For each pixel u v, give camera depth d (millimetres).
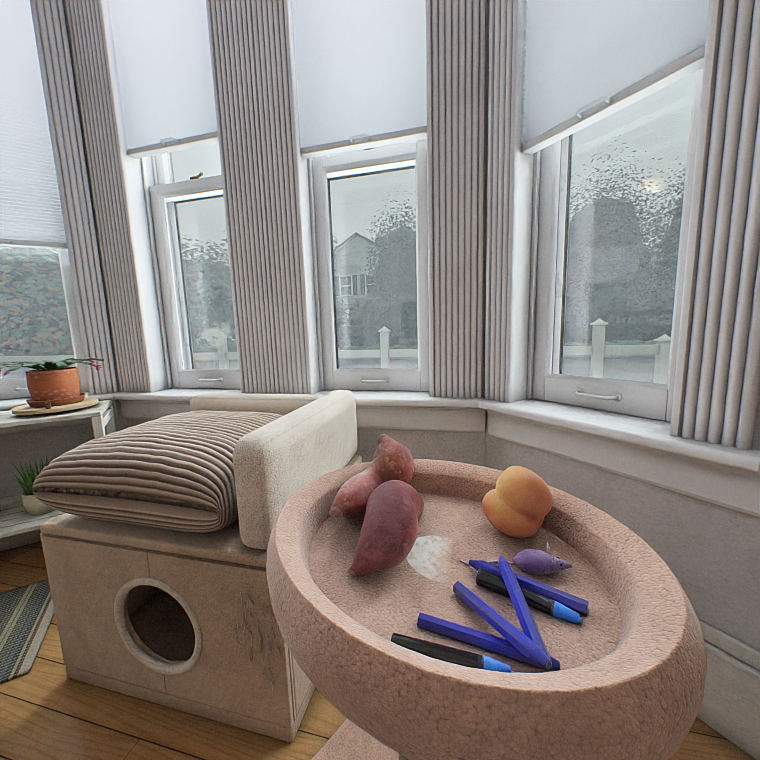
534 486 436
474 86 953
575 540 433
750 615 612
